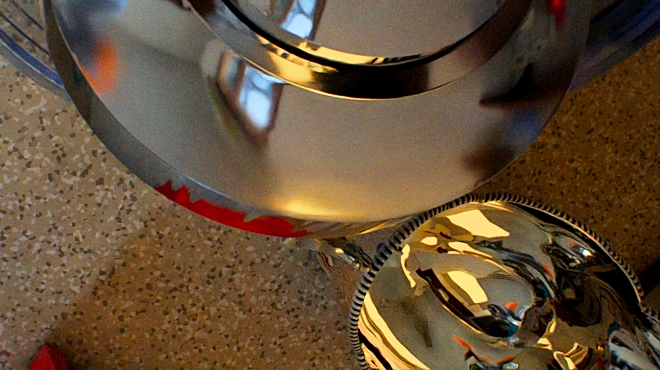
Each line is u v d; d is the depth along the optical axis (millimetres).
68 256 431
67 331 440
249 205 104
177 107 101
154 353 454
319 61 100
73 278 434
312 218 106
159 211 436
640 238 507
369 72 101
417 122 104
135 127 102
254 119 101
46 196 421
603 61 236
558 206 488
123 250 437
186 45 99
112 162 424
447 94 103
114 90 102
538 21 109
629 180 495
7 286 427
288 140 102
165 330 452
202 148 103
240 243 450
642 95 483
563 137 478
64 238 428
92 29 102
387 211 107
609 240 502
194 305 453
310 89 99
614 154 488
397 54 98
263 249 454
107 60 102
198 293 452
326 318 472
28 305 432
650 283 500
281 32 97
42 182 419
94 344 445
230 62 98
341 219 106
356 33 95
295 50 99
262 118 101
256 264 455
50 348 435
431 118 104
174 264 445
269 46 99
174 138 102
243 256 452
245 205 104
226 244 448
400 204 108
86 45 102
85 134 418
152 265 442
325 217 106
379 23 95
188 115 102
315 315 470
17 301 430
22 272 427
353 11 94
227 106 101
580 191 489
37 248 426
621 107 481
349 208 106
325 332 474
